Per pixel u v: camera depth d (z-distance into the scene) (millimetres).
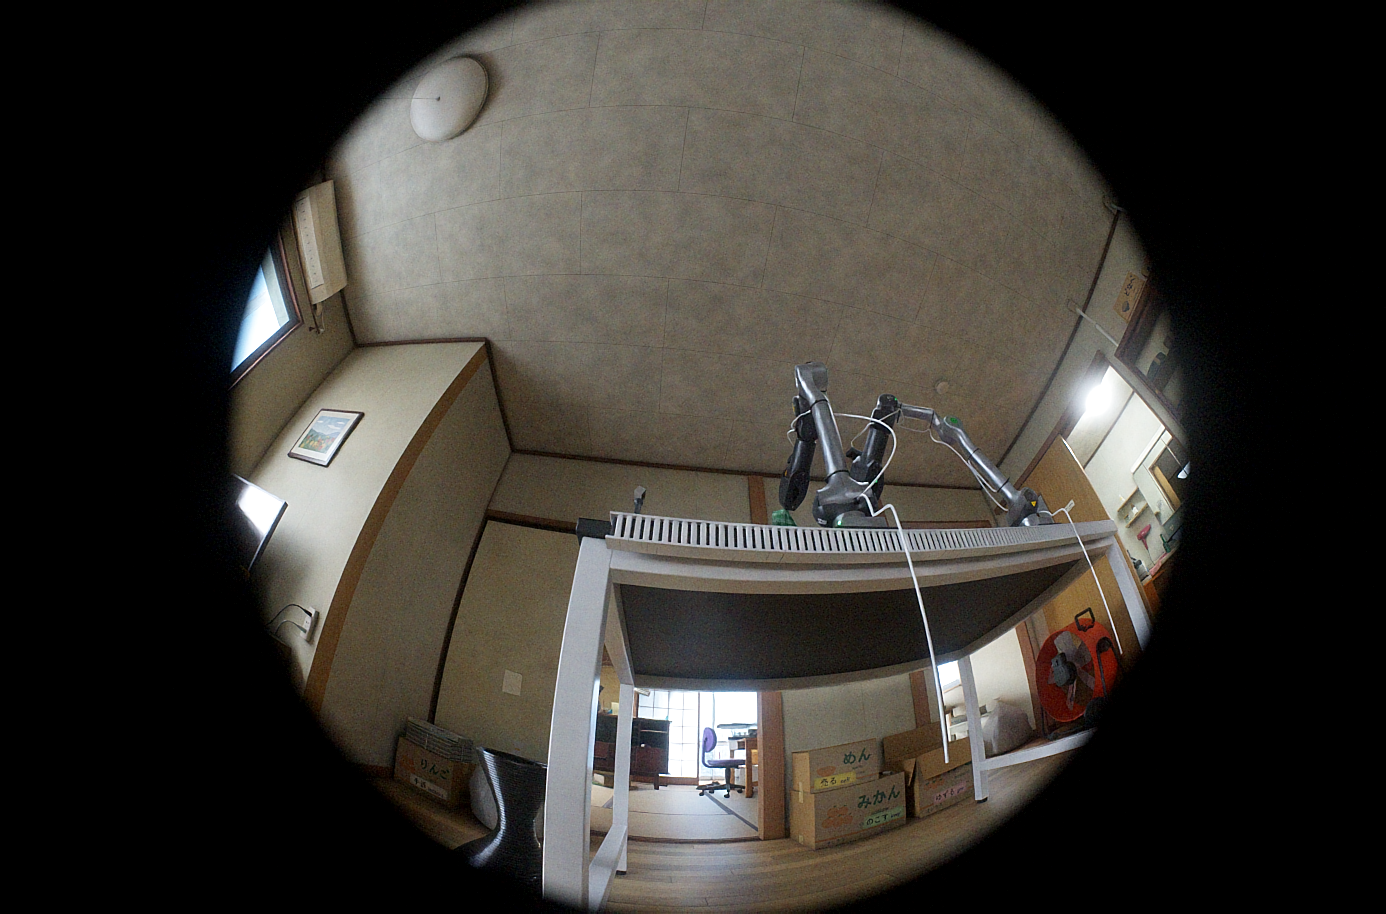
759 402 2307
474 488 2014
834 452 761
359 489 1084
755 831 1168
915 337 1943
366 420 1364
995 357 1970
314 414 1318
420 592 1359
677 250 1674
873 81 959
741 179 1416
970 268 1589
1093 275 1357
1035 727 1361
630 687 1118
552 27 742
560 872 173
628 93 1084
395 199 1226
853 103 1071
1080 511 1610
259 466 948
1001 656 2082
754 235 1614
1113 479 2231
